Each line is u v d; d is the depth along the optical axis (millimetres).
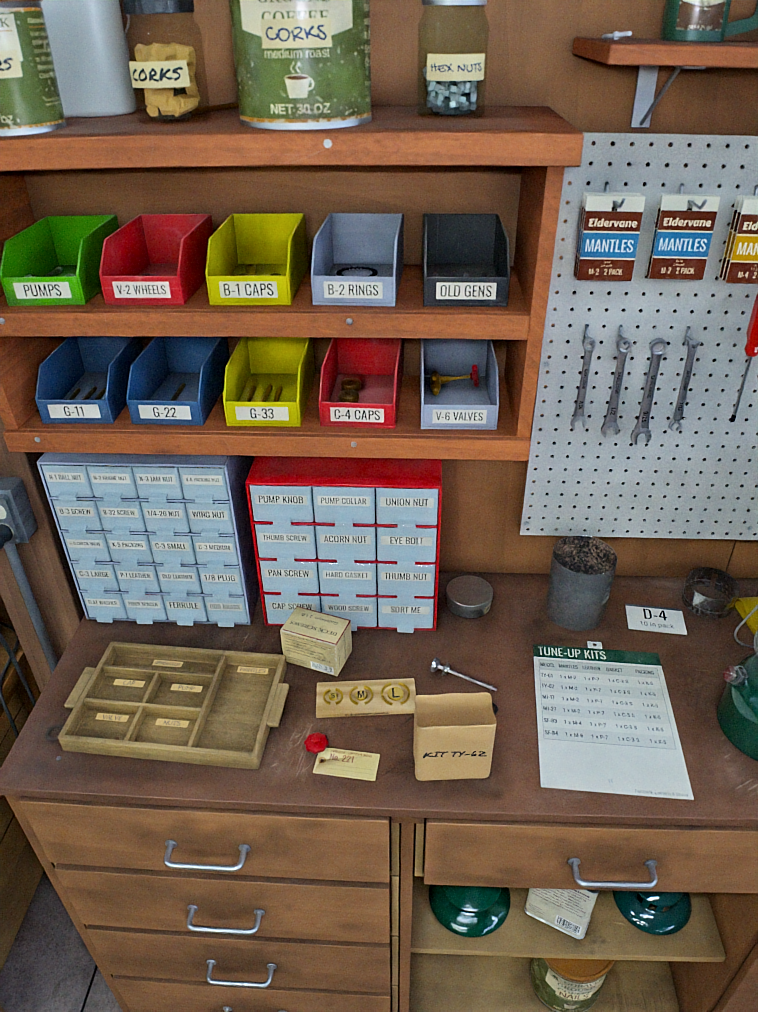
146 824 1041
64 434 1020
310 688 1171
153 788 1020
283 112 766
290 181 1011
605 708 1129
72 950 1688
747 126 950
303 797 1008
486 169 989
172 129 794
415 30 911
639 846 1010
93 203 1040
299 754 1067
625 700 1142
